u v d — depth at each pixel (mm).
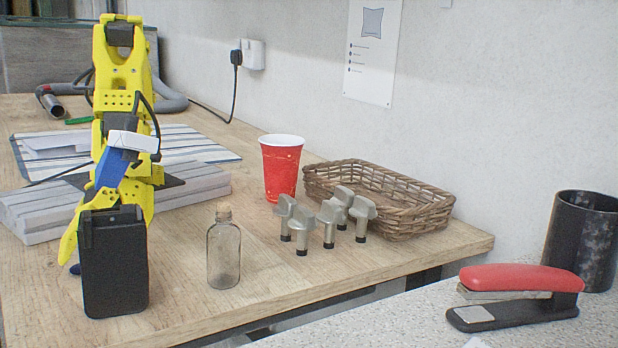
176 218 788
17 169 970
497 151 769
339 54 1069
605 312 558
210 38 1636
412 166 925
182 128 1356
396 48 921
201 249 691
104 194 535
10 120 1342
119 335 506
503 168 764
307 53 1171
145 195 575
